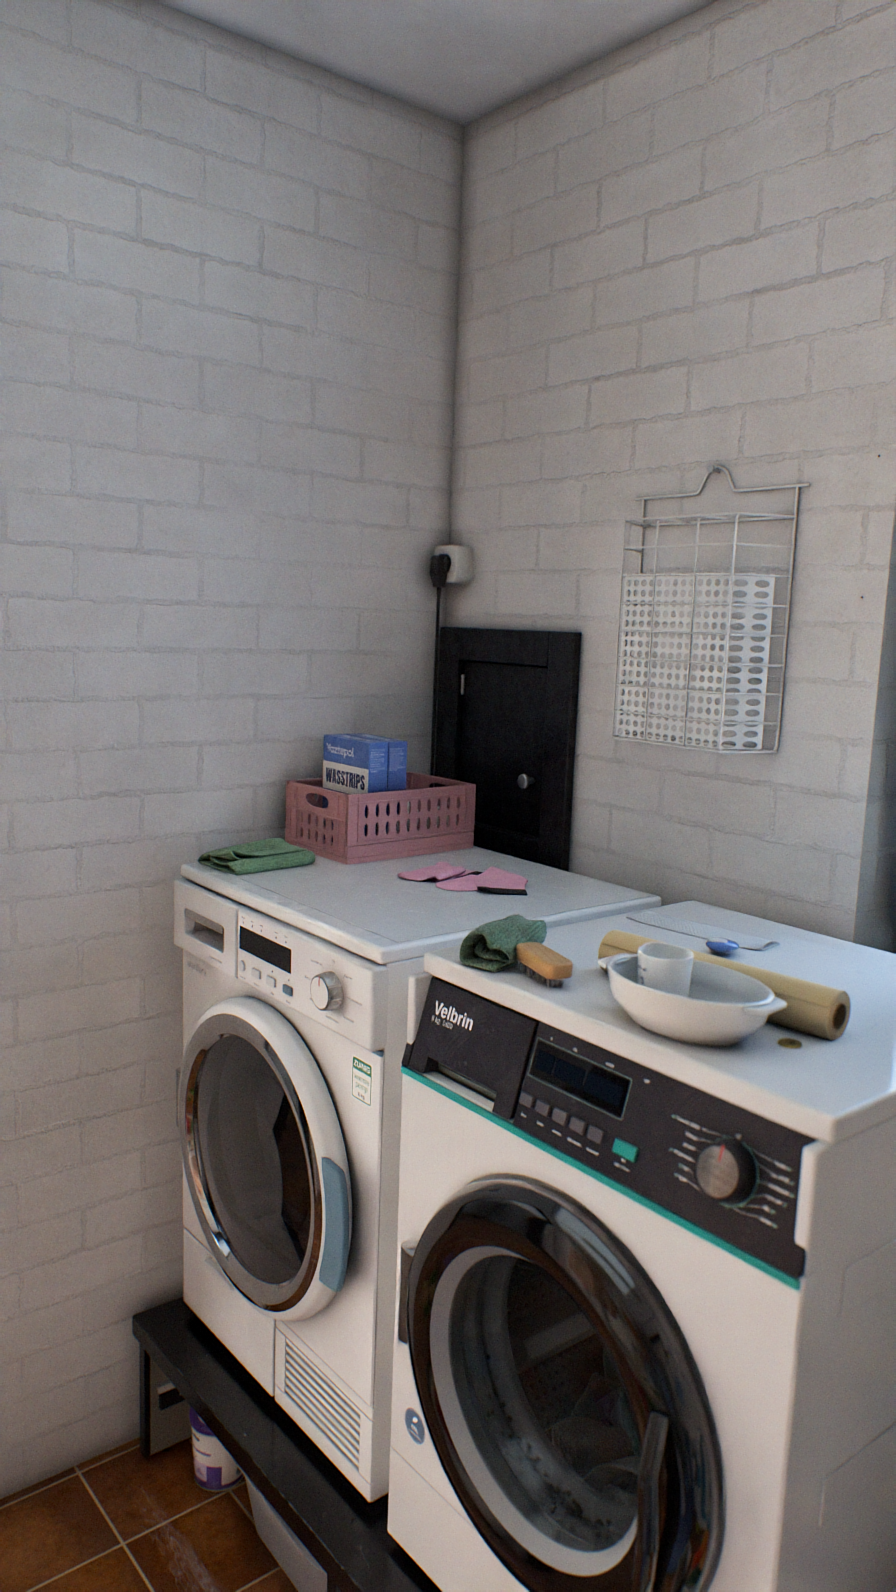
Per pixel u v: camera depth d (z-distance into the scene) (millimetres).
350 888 1795
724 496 1769
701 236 1769
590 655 2017
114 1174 2032
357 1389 1607
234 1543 1908
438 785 2353
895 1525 1199
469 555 2243
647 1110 1154
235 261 1927
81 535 1829
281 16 1810
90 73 1735
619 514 1941
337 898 1728
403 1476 1521
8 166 1681
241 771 2077
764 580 1723
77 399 1794
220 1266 1831
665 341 1838
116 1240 2054
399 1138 1543
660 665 1893
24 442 1752
